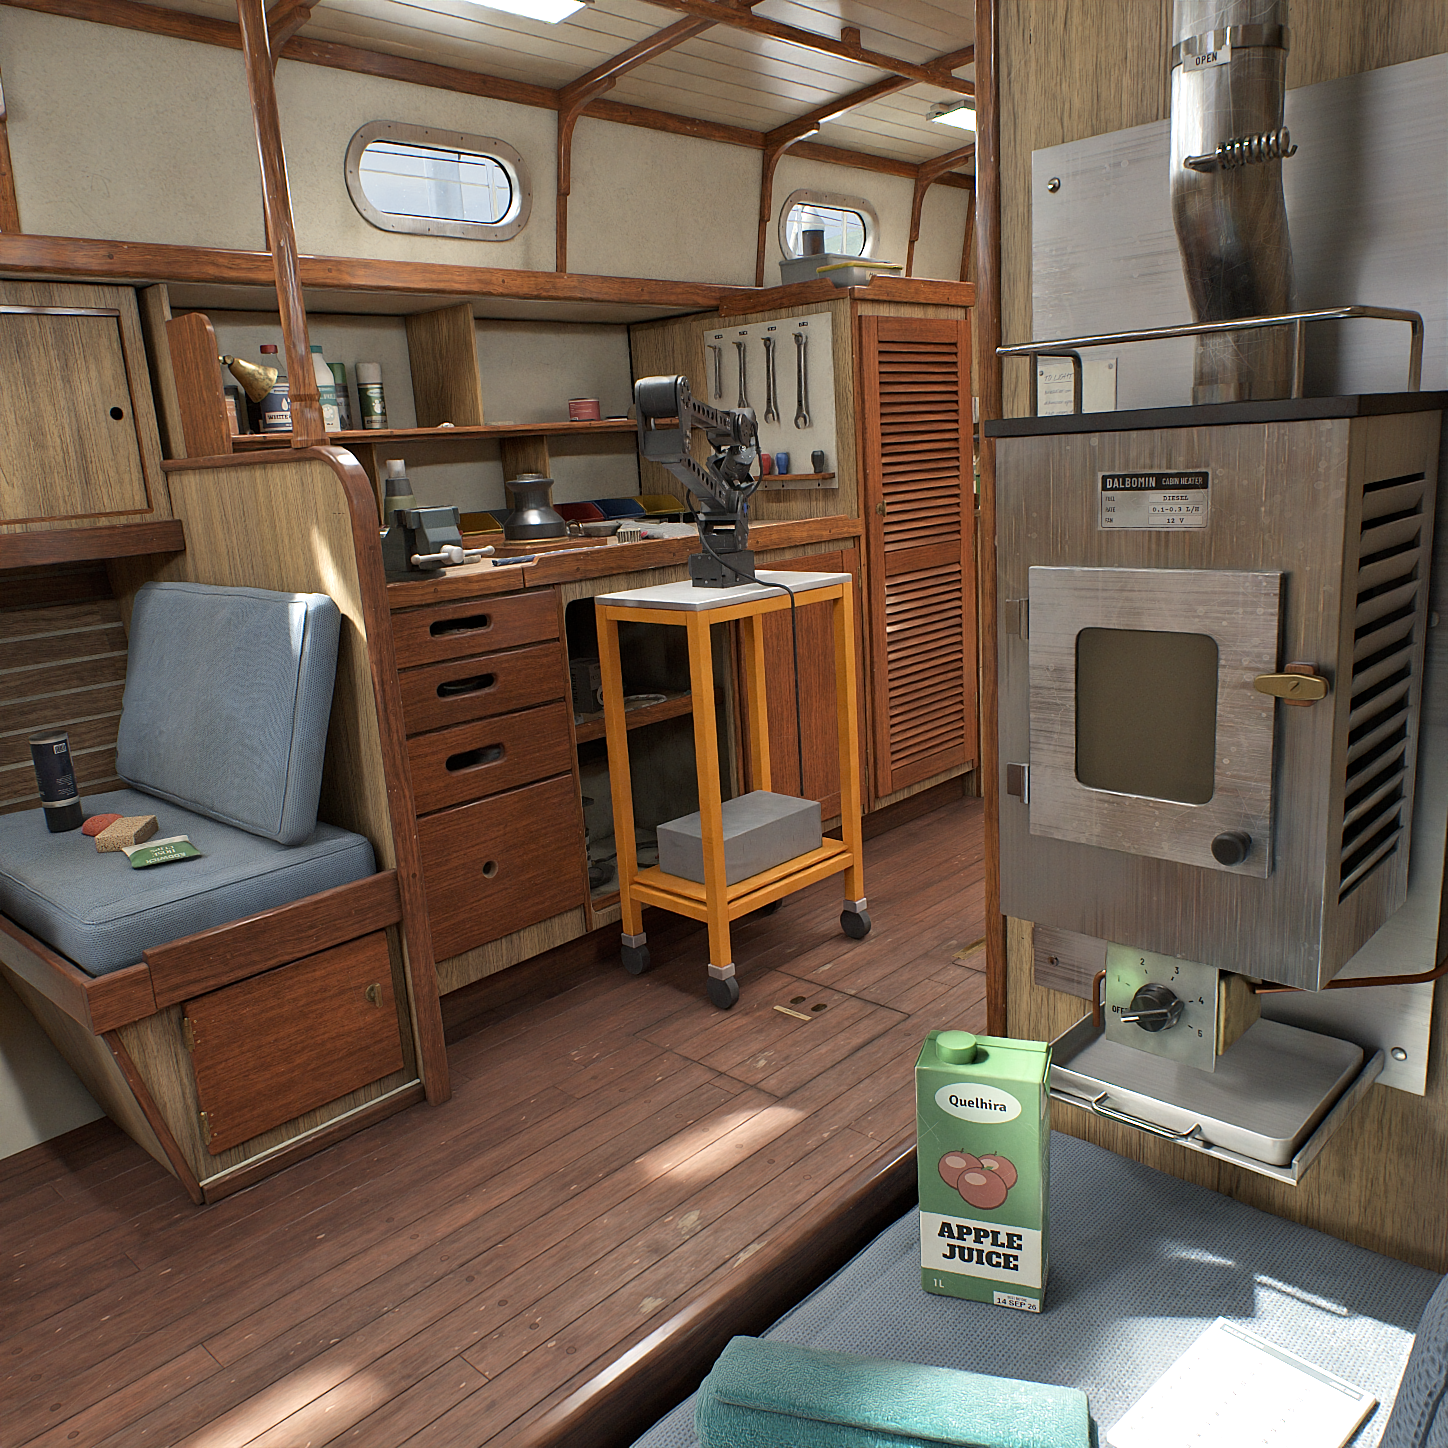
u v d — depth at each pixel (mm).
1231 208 767
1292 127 848
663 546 2532
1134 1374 823
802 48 2638
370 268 2464
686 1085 2095
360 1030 1995
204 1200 1839
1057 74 970
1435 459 813
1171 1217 985
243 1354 1521
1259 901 774
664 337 3358
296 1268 1679
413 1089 2084
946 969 2482
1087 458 792
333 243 2416
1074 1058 978
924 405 3167
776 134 3149
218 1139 1836
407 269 2524
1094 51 946
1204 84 754
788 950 2625
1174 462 753
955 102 3136
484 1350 1501
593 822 3024
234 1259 1707
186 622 2171
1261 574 721
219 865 1878
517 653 2293
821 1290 948
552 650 2354
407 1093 2075
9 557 2095
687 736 2917
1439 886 886
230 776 2004
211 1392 1461
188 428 2249
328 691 1920
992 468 1076
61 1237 1782
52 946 1879
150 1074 1766
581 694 2712
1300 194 853
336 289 2446
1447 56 778
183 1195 1867
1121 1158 1069
